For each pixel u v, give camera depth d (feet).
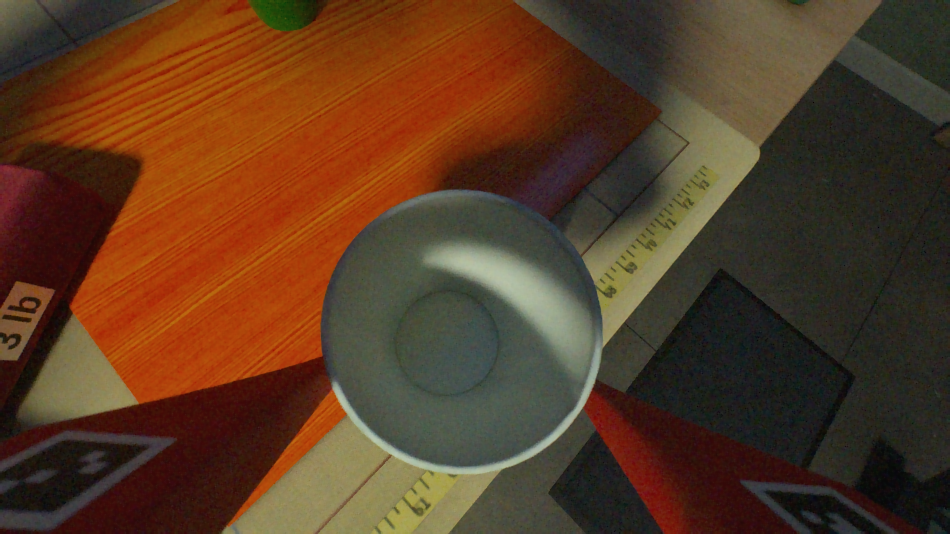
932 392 3.773
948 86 4.849
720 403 3.537
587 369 0.357
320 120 0.848
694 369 3.632
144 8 0.937
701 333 3.767
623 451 0.287
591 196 0.848
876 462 3.490
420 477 0.626
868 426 3.602
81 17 0.912
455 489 0.624
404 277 0.532
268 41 0.918
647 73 0.999
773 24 1.214
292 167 0.800
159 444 0.181
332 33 0.944
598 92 0.945
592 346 0.364
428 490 0.619
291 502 0.599
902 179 4.732
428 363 0.650
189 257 0.713
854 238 4.357
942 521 2.891
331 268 0.728
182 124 0.815
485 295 0.650
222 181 0.775
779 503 0.187
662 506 0.231
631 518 3.143
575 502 3.151
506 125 0.885
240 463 0.205
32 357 0.643
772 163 4.655
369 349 0.460
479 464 0.314
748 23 1.206
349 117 0.857
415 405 0.491
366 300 0.439
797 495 0.195
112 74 0.847
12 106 0.798
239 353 0.660
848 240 4.341
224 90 0.856
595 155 0.875
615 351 3.662
